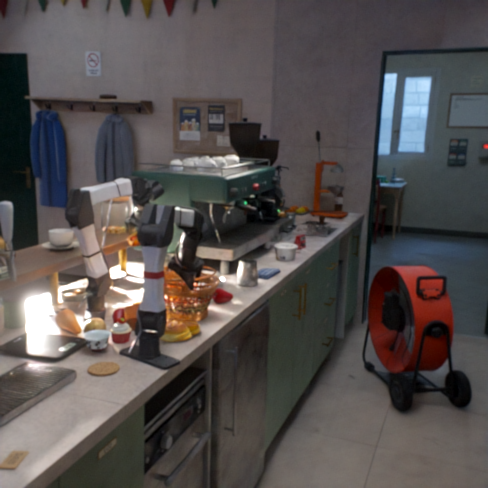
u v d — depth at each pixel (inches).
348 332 187.79
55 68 218.67
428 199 348.81
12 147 231.89
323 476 113.11
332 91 185.91
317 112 188.64
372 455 120.60
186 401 80.33
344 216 179.15
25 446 54.23
